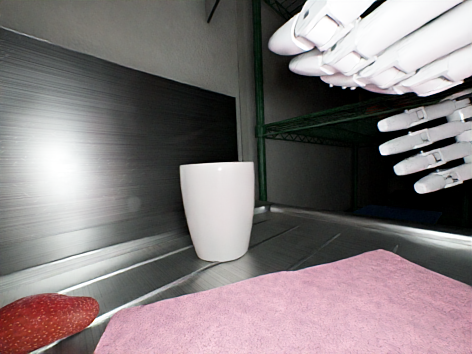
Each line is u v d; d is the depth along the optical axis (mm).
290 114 713
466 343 101
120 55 341
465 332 108
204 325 114
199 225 189
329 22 71
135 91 335
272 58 629
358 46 76
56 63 270
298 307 128
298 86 744
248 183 194
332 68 93
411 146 168
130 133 332
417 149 1767
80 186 290
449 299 133
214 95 448
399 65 82
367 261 179
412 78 92
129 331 116
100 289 163
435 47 73
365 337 102
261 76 553
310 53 99
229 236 190
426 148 1727
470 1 65
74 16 302
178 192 397
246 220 199
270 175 644
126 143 329
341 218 309
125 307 139
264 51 601
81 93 287
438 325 113
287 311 125
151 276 178
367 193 1474
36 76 258
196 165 180
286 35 85
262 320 119
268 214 386
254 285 150
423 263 182
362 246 221
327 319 116
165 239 265
